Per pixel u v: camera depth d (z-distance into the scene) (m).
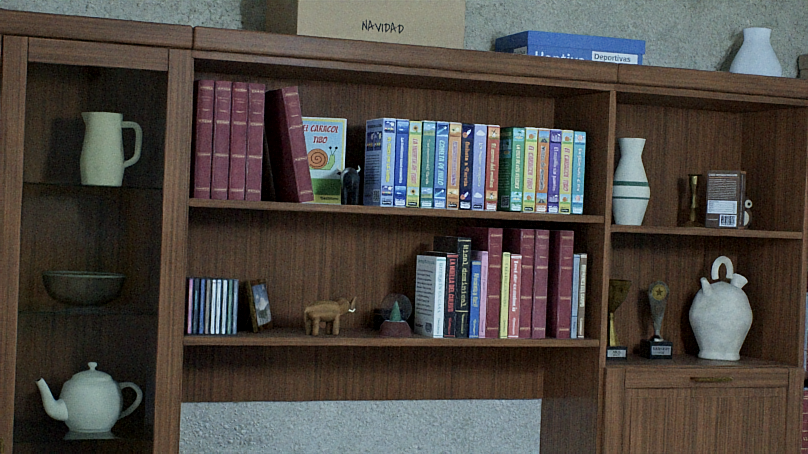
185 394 3.435
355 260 3.585
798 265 3.738
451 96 3.671
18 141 2.981
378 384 3.614
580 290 3.528
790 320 3.761
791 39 4.057
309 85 3.532
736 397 3.637
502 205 3.516
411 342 3.335
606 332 3.518
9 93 2.972
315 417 3.566
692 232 3.606
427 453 3.677
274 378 3.515
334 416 3.584
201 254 3.442
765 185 3.882
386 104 3.607
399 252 3.627
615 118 3.845
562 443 3.672
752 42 3.807
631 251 3.871
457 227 3.684
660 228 3.572
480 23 3.707
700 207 3.948
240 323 3.481
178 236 3.107
